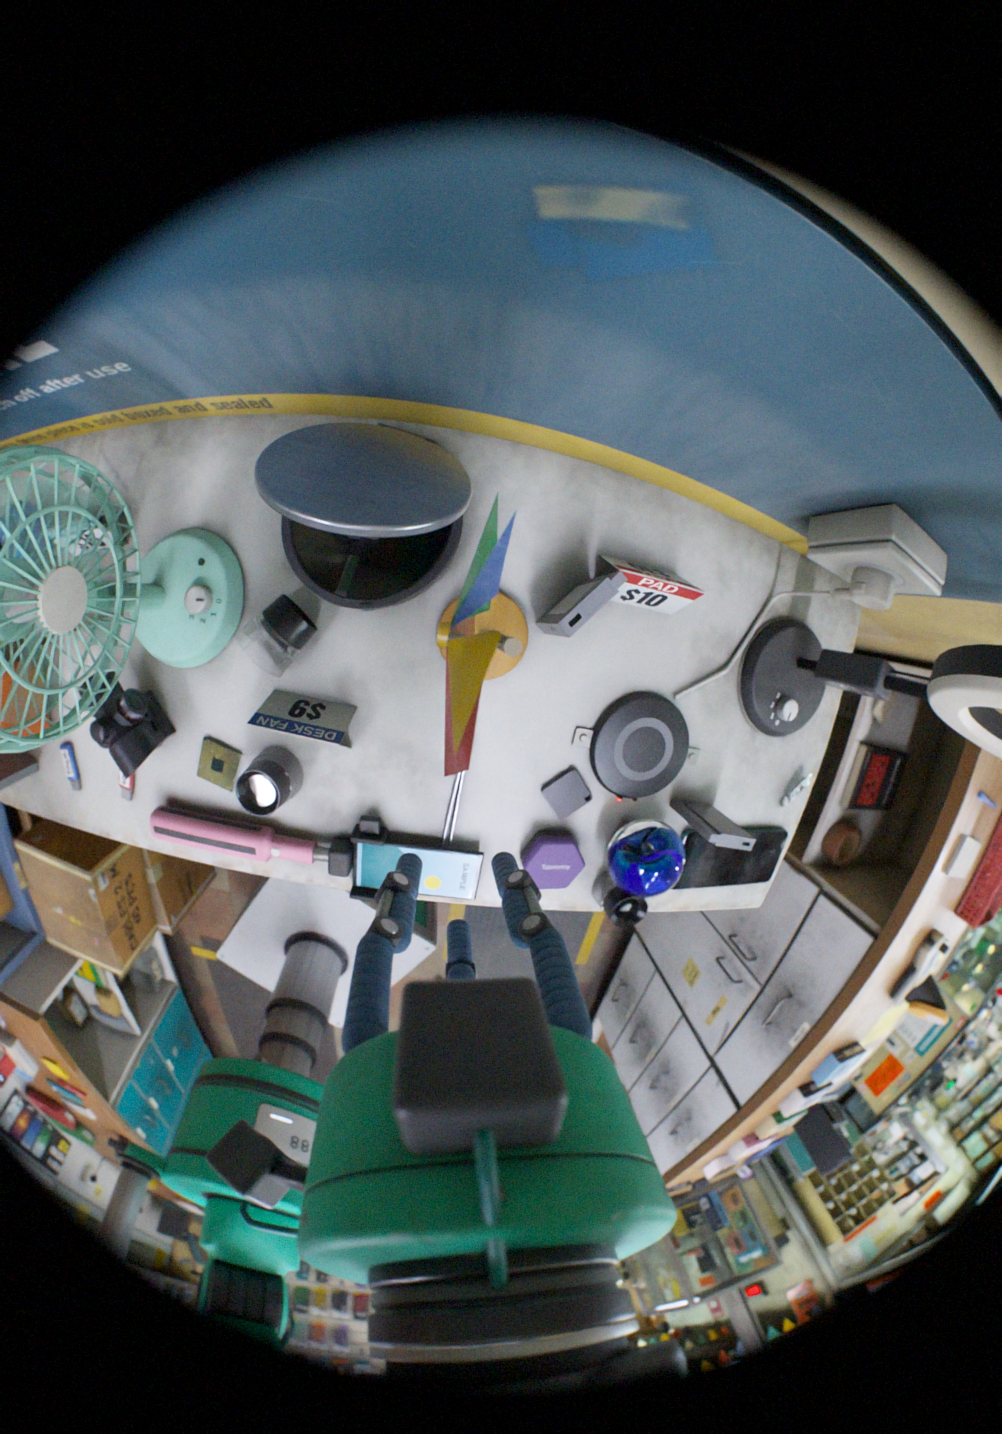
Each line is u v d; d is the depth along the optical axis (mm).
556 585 320
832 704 400
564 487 294
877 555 198
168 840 303
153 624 251
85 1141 642
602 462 284
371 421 253
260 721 274
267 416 234
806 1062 625
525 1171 56
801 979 710
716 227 55
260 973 1029
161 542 233
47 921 621
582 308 116
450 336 148
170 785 315
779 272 64
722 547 327
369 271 96
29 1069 479
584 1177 57
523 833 385
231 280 83
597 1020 1629
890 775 751
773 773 414
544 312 123
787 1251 1630
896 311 53
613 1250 54
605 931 1571
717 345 117
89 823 307
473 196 58
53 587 111
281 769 303
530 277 100
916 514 171
